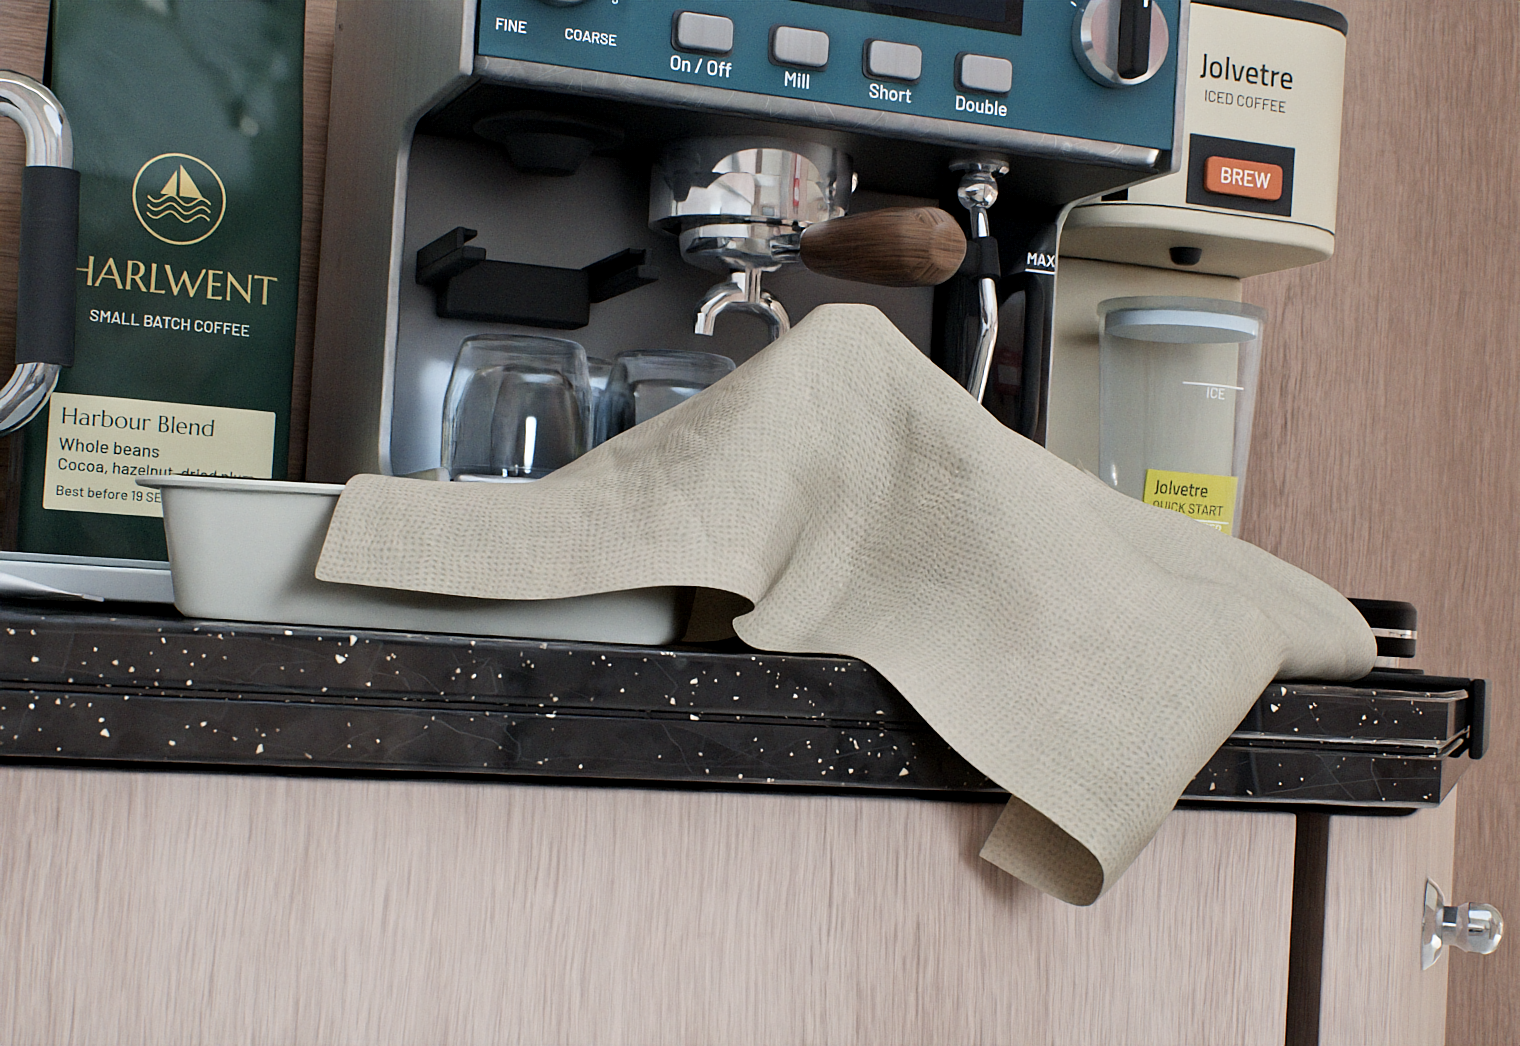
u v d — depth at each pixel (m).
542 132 1.088
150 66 1.184
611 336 1.177
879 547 0.799
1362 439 1.639
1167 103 1.134
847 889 0.755
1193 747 0.737
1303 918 0.826
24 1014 0.672
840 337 0.816
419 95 1.096
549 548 0.754
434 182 1.149
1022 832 0.754
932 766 0.751
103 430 1.154
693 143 1.111
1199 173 1.260
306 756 0.686
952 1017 0.767
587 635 0.790
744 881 0.744
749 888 0.745
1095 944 0.784
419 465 1.144
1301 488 1.622
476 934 0.716
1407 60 1.655
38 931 0.674
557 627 0.789
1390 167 1.650
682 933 0.737
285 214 1.195
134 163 1.166
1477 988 1.663
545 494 0.777
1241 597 0.792
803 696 0.735
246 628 0.681
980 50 1.101
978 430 0.801
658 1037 0.734
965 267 1.115
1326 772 0.798
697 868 0.739
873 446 0.809
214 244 1.179
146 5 1.191
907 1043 0.761
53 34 1.171
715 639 1.003
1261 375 1.613
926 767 0.750
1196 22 1.261
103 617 0.672
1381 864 0.822
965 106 1.099
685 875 0.738
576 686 0.711
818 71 1.074
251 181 1.187
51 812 0.675
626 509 0.761
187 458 1.172
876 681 0.744
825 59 1.070
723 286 1.137
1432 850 0.996
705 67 1.057
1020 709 0.744
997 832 0.756
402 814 0.709
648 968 0.733
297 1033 0.697
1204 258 1.344
